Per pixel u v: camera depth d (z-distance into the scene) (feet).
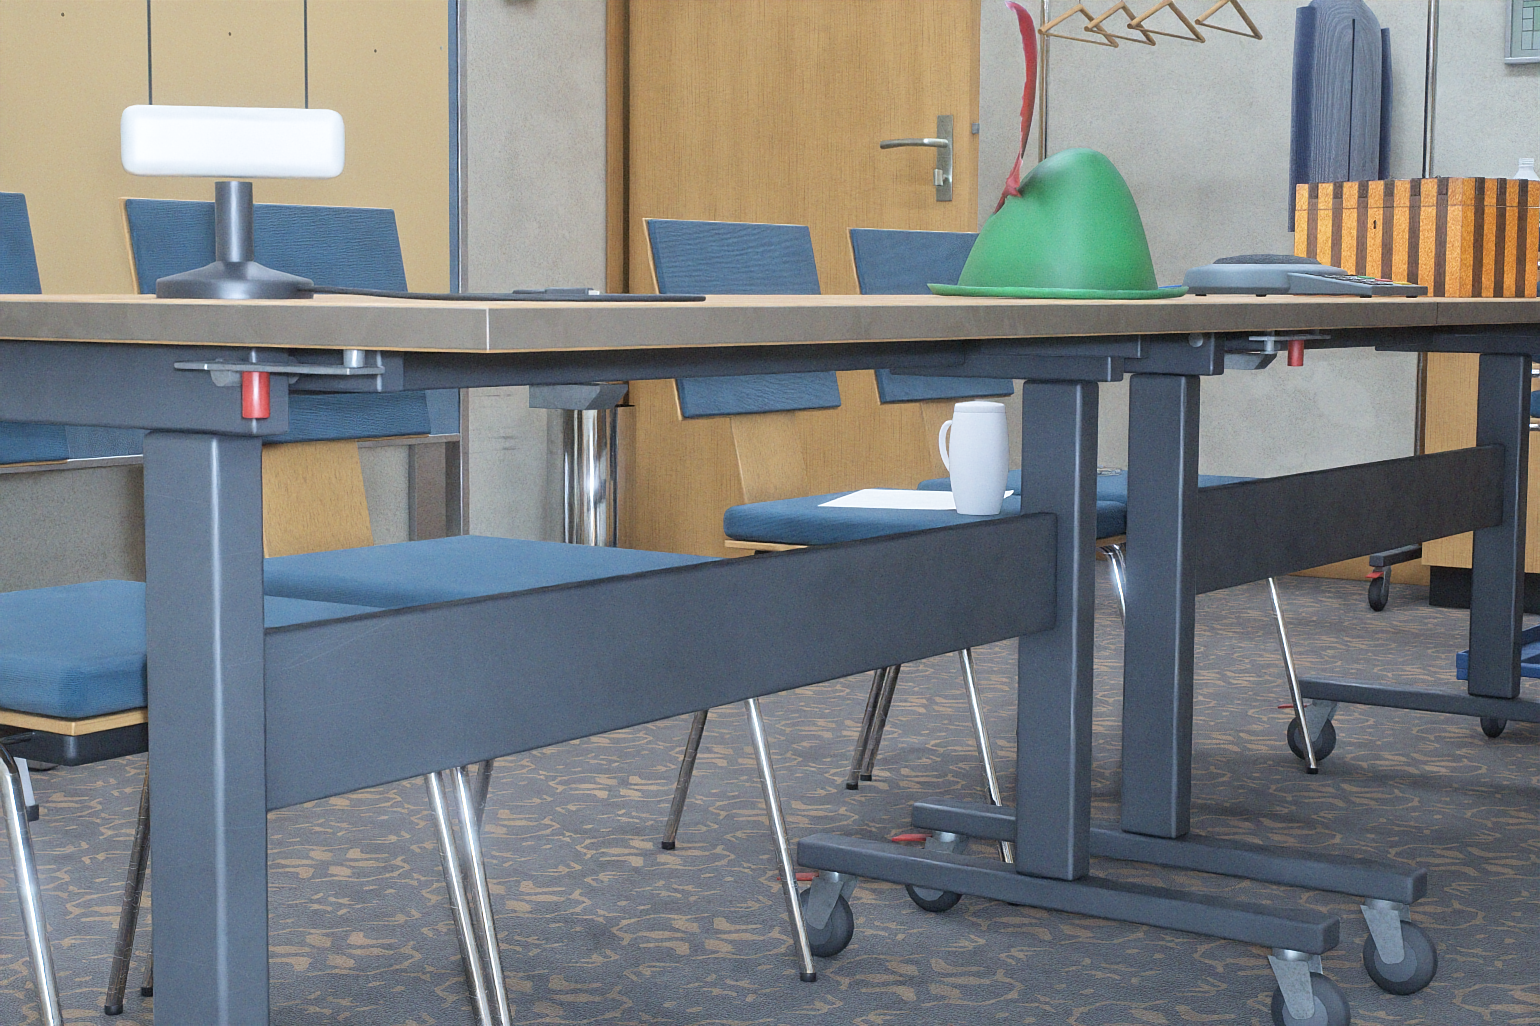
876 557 7.278
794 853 10.611
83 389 5.265
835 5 17.413
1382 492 10.642
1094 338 7.932
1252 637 17.249
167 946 5.214
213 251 8.671
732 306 4.709
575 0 18.201
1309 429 20.822
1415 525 11.002
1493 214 10.079
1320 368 20.725
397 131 15.112
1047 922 9.487
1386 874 8.470
